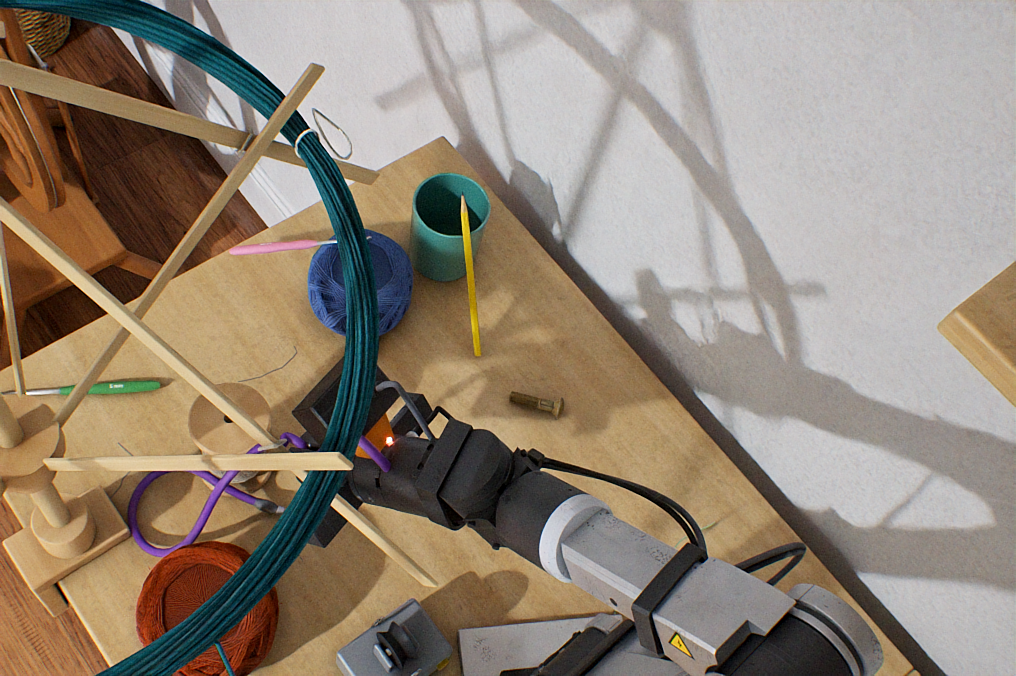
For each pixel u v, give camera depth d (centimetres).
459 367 112.4
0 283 76.9
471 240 110.3
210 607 55.6
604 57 99.8
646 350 120.2
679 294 109.5
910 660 109.6
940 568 98.4
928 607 102.8
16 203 179.6
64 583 97.3
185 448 104.5
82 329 108.8
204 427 94.8
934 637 104.4
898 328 87.2
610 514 70.2
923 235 80.3
